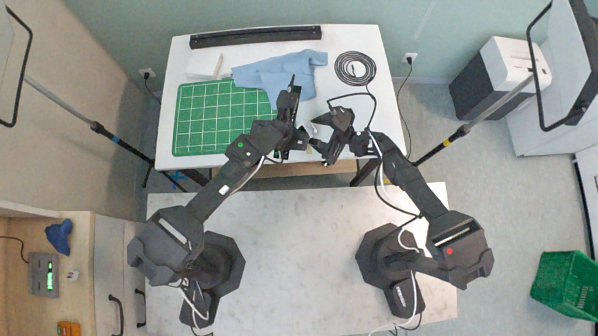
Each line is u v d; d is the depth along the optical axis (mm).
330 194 886
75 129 1064
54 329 578
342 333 769
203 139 954
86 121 836
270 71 1035
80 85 1088
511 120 1768
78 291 615
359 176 1419
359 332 769
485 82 1421
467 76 1591
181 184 1662
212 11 1165
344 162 1502
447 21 1276
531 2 1065
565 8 406
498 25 1267
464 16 1229
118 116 1430
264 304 790
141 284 908
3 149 668
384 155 585
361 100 1009
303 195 884
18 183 731
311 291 804
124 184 1472
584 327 1387
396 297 750
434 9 1200
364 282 812
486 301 1481
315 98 1007
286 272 818
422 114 1819
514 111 1725
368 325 775
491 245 1580
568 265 1269
